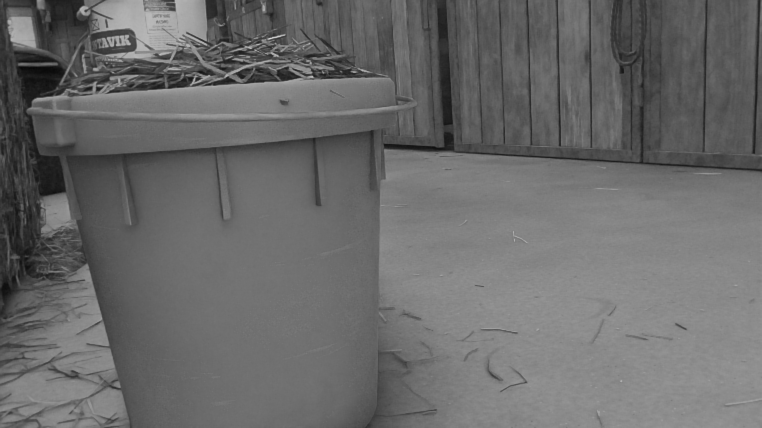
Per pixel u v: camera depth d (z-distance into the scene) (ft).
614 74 8.444
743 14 6.904
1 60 4.810
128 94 1.578
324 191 1.777
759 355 2.506
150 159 1.651
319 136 1.703
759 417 2.061
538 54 9.551
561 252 4.240
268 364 1.828
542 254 4.225
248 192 1.693
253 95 1.599
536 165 8.895
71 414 2.432
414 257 4.389
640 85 8.152
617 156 8.586
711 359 2.502
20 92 5.467
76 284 4.328
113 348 1.977
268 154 1.689
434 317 3.192
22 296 4.128
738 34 6.982
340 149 1.826
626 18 8.136
